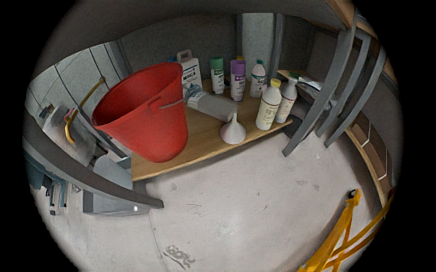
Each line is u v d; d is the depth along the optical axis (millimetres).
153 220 391
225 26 507
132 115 171
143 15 151
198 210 428
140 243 302
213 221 394
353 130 353
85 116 286
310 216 322
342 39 85
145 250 282
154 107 190
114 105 303
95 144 488
